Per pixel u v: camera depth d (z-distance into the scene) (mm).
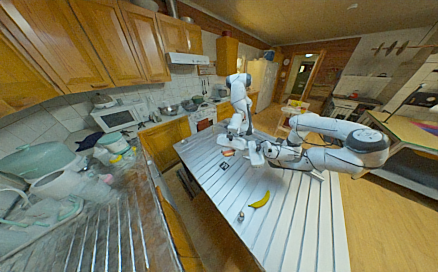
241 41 2380
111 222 386
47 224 360
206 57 1395
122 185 520
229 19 1809
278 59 3288
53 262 292
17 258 294
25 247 315
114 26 778
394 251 779
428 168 1250
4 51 406
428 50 1673
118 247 327
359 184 1297
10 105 339
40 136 678
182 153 875
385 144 301
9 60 410
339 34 2336
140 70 1010
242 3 1352
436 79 1543
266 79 2864
